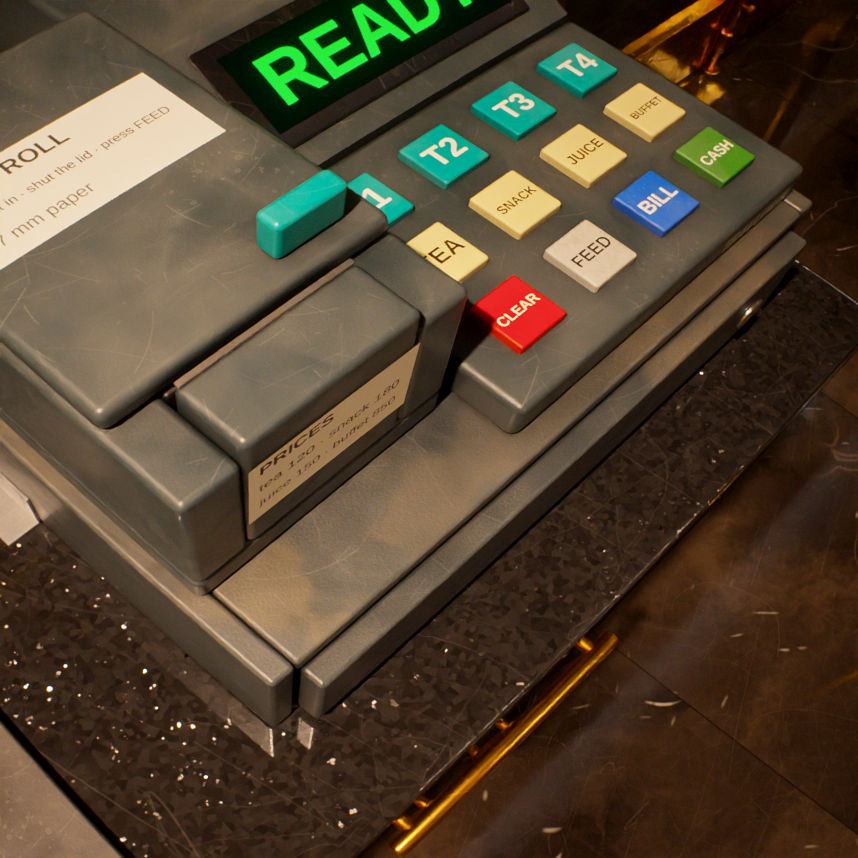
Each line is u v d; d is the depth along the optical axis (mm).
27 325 368
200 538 389
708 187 560
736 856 1370
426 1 565
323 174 388
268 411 365
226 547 420
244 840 497
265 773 515
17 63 430
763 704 1481
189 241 393
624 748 1430
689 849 1369
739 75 2128
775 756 1445
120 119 419
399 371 420
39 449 458
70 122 416
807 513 1641
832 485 1671
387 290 395
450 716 540
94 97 424
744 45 2180
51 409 381
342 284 394
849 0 2319
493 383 485
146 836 492
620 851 1359
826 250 1916
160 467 363
